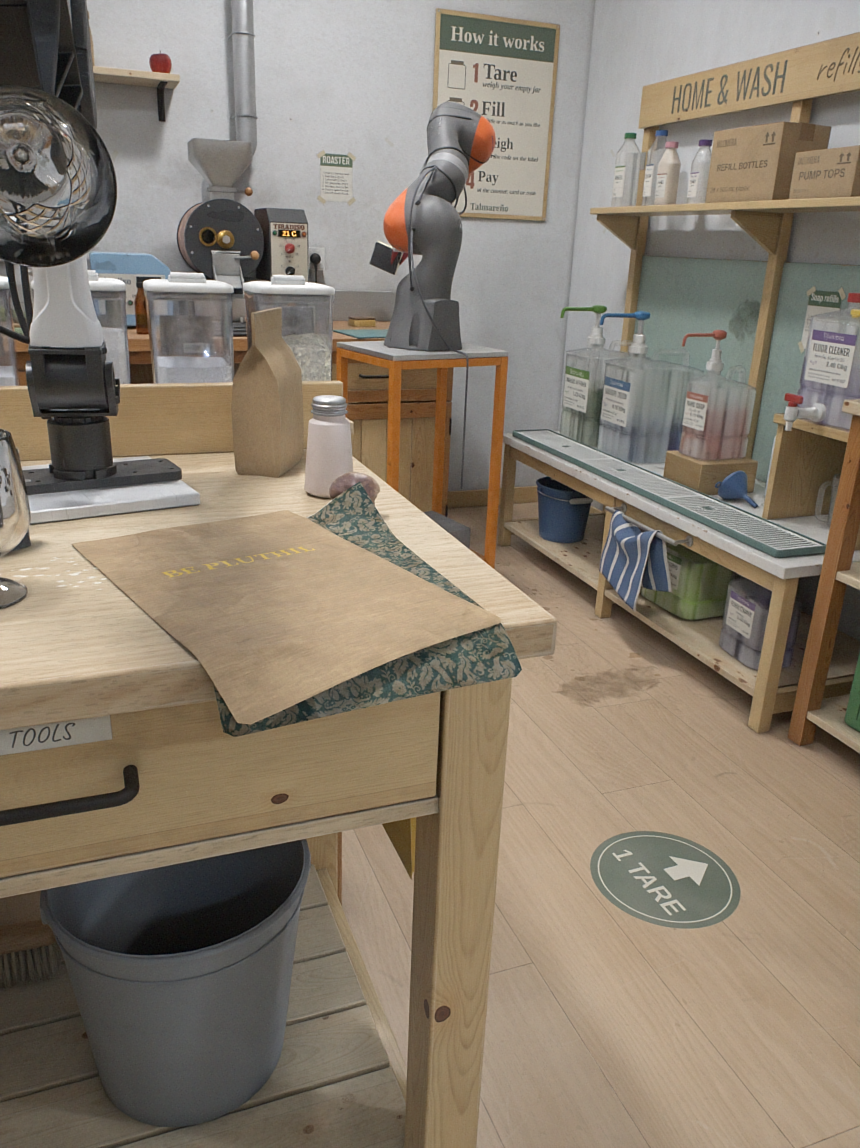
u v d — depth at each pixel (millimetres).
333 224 3561
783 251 2745
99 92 3132
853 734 2115
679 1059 1362
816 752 2225
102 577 745
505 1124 1251
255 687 594
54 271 856
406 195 2689
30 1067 1049
